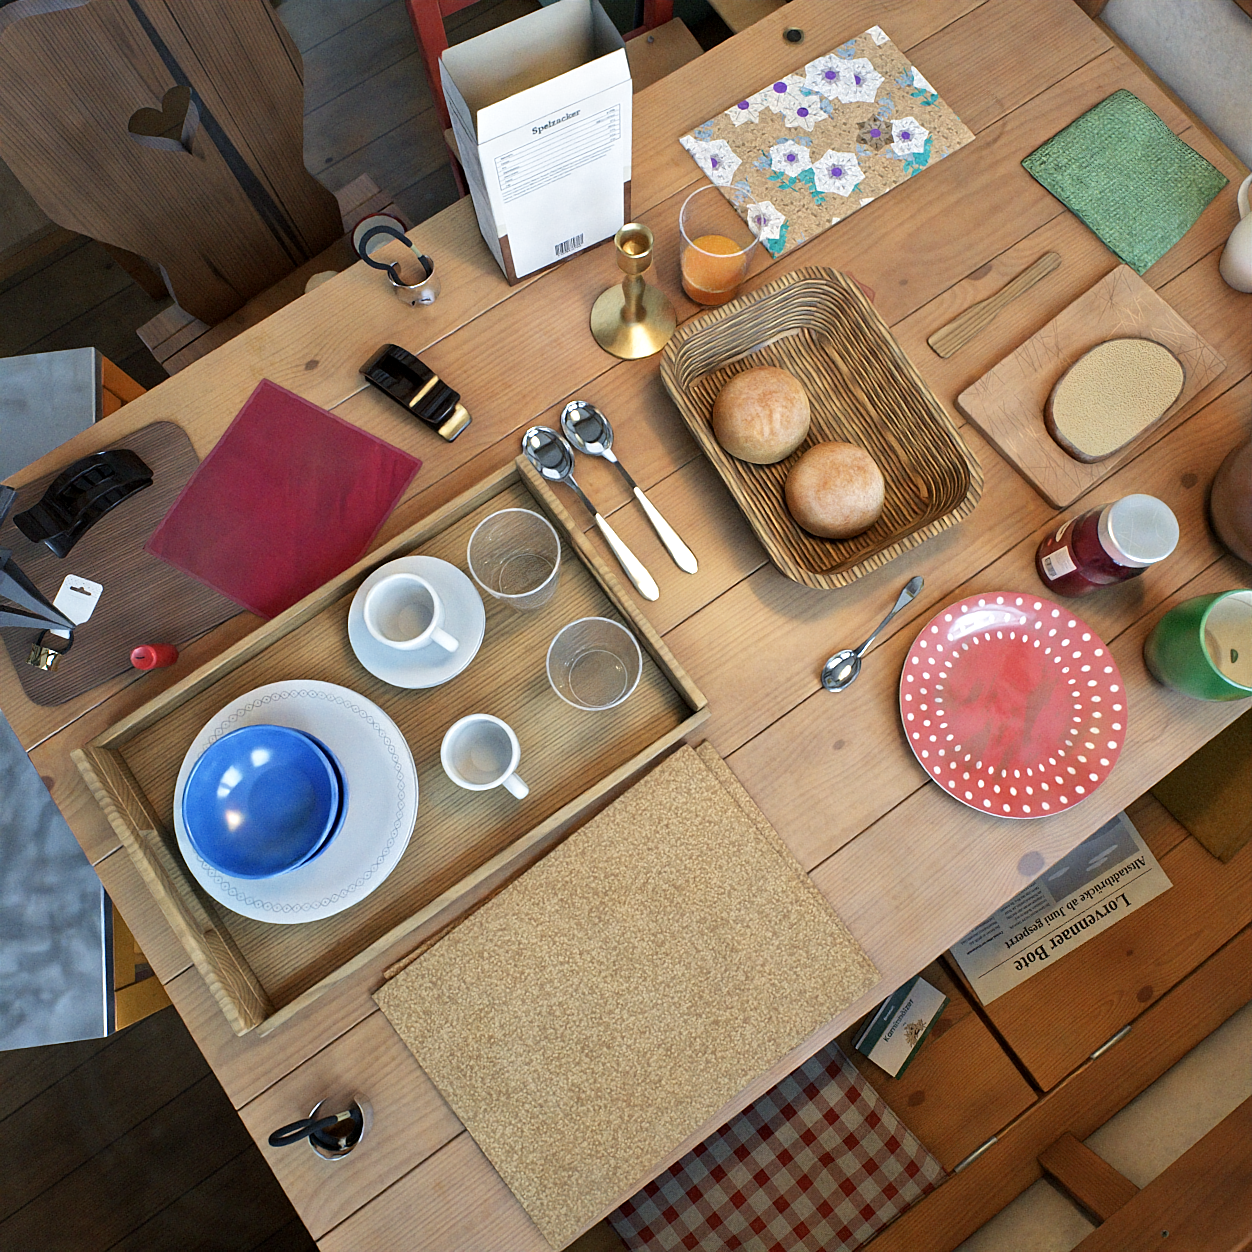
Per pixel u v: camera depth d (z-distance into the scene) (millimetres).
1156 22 1123
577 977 658
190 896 654
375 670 676
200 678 676
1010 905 953
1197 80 1124
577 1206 628
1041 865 683
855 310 702
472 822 679
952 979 964
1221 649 705
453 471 744
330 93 1678
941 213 791
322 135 1660
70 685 702
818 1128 876
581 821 687
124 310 1589
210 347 1082
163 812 679
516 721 694
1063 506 728
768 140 801
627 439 748
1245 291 775
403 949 669
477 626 683
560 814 657
